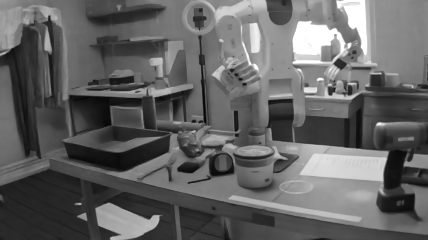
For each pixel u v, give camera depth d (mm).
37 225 2391
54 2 3528
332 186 983
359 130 2648
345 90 2482
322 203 887
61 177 3351
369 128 2262
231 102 2755
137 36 3785
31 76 2976
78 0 3774
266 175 1014
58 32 3087
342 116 2313
